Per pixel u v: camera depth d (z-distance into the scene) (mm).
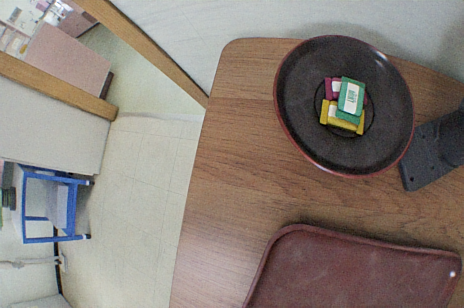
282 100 199
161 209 1078
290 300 177
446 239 115
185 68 449
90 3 199
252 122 237
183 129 1113
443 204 127
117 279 1132
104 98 1482
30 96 698
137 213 1137
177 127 1130
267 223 211
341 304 153
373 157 162
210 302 213
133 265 1094
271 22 244
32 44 691
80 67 1147
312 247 183
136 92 1329
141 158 1192
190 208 246
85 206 1367
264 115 233
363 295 146
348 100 171
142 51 366
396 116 156
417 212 144
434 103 148
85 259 1301
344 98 173
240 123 242
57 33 844
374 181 175
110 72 1467
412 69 165
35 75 669
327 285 166
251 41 258
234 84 254
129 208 1168
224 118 250
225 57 268
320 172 200
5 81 509
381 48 201
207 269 224
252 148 231
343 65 193
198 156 254
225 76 261
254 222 216
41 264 1174
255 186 223
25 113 690
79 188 1437
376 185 173
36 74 673
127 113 1318
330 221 186
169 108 1178
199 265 228
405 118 146
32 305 930
